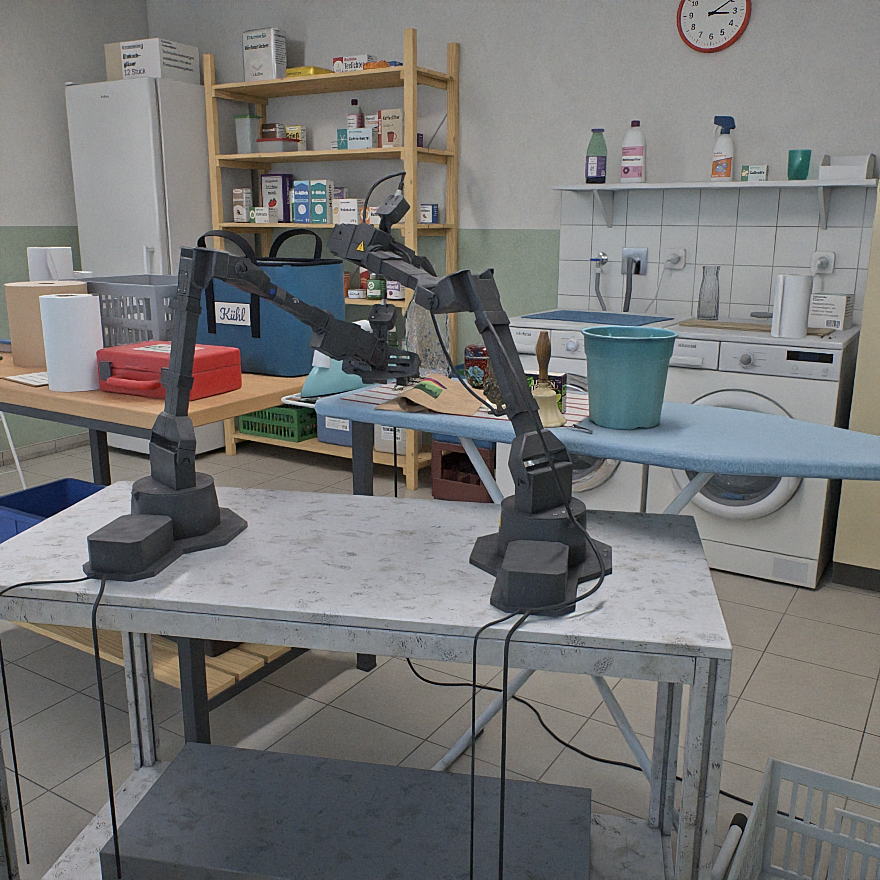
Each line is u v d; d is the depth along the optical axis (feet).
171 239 13.792
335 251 4.932
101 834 5.153
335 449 14.138
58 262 8.172
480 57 12.628
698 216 11.464
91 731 7.045
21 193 14.229
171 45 13.849
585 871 4.417
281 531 4.584
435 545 4.396
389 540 4.462
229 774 5.176
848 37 10.190
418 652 3.614
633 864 4.930
